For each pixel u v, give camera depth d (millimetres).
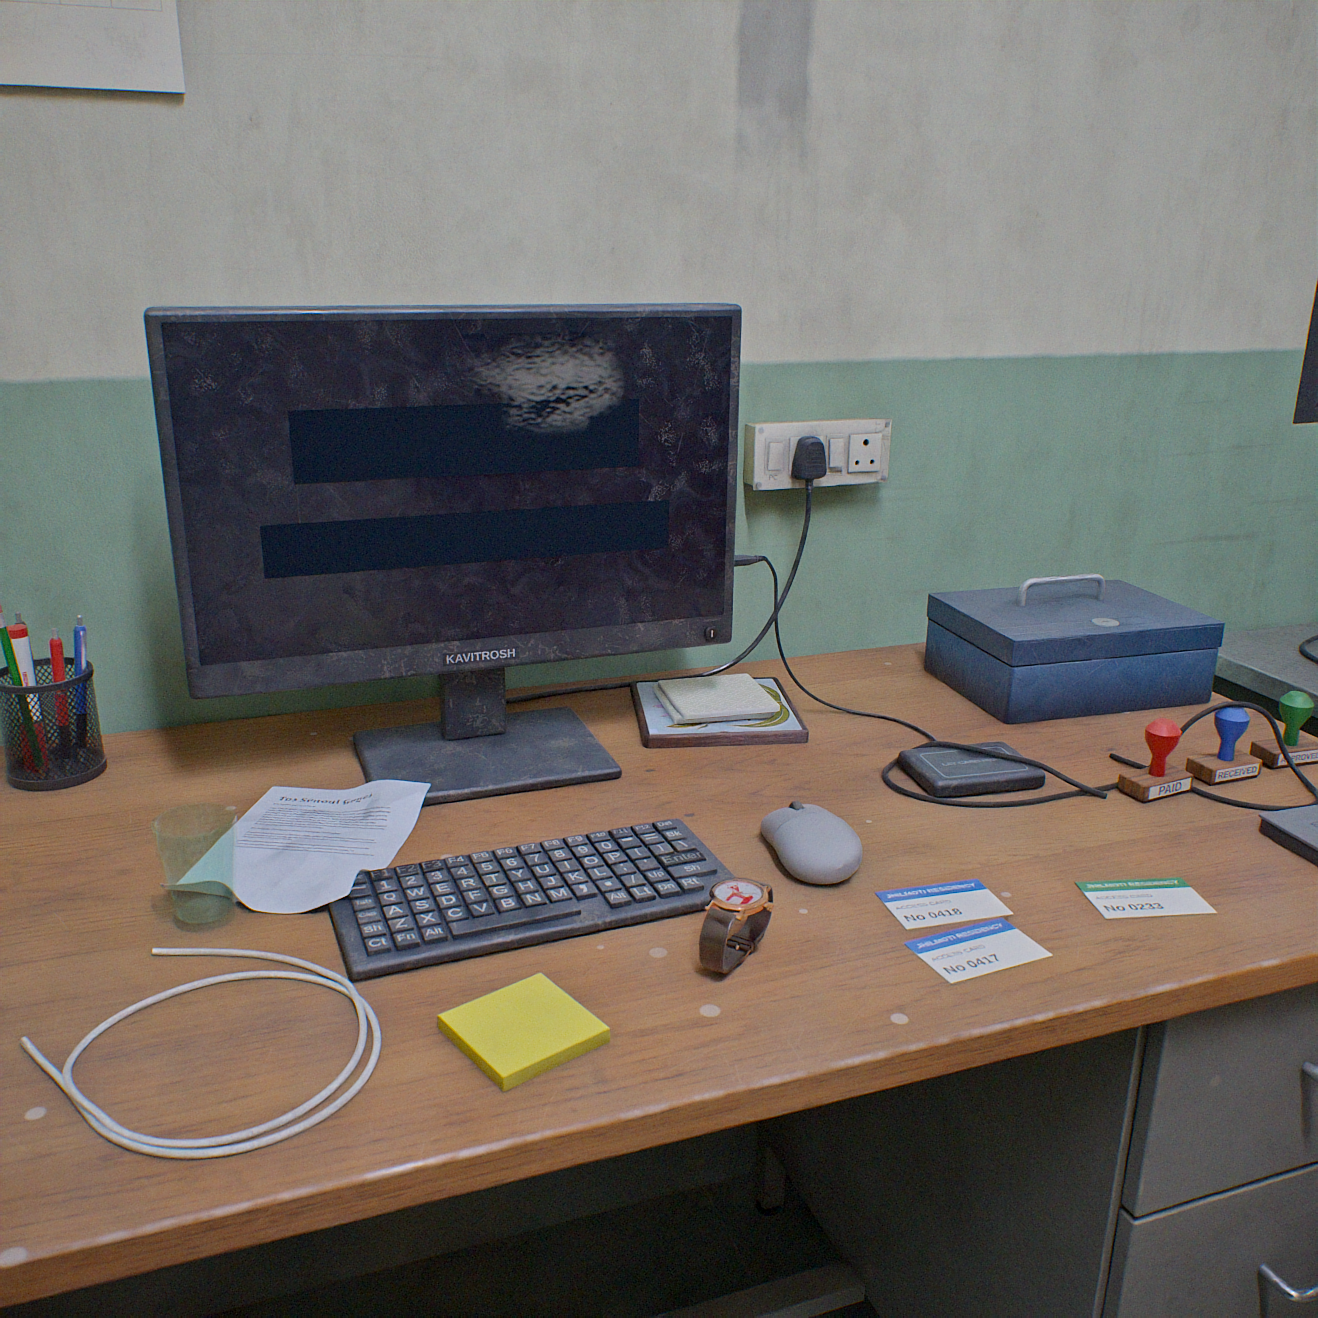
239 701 1265
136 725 1236
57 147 1064
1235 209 1503
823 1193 1428
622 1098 701
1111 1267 950
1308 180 1528
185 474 981
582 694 1325
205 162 1106
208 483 989
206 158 1105
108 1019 759
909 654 1465
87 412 1135
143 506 1176
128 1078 713
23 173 1061
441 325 1014
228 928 869
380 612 1070
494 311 1026
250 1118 682
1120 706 1284
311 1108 688
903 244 1365
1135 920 892
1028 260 1426
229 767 1133
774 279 1326
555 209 1224
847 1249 1382
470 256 1210
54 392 1120
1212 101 1446
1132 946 858
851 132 1305
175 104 1084
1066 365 1488
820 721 1257
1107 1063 920
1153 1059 881
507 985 806
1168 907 907
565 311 1047
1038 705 1254
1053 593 1388
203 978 810
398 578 1066
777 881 941
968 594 1381
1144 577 1631
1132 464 1567
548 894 886
